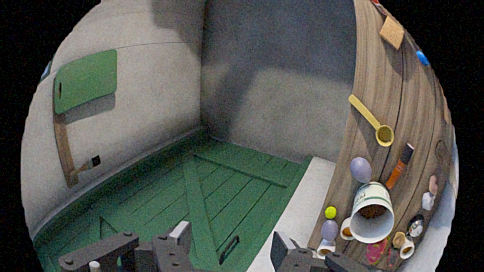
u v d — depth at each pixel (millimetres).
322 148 1398
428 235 418
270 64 1309
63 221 759
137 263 93
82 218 861
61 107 641
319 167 1313
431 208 393
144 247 98
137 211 978
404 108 393
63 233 731
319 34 1046
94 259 61
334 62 1095
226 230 932
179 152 1541
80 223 828
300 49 1162
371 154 502
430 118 344
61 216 744
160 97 1323
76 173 851
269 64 1313
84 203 896
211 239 855
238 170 1345
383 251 536
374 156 499
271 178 1274
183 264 70
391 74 374
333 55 1075
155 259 80
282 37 1175
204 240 847
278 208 968
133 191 1108
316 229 699
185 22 1206
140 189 1134
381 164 495
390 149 465
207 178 1274
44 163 657
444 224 298
